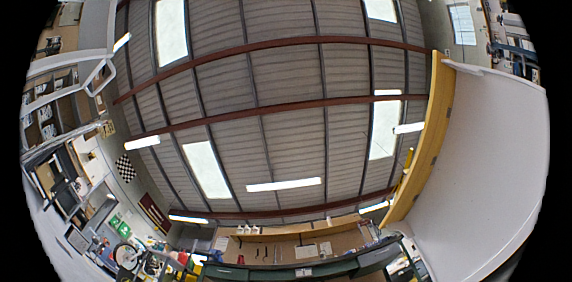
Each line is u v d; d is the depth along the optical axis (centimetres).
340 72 323.1
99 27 15.8
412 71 313.2
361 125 379.9
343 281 118.6
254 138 385.8
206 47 286.0
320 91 341.8
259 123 354.2
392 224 83.7
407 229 75.3
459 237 30.9
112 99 270.1
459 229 33.2
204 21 256.9
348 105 356.8
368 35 274.6
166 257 104.3
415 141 409.5
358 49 298.3
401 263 283.8
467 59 141.5
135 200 328.2
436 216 54.4
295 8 258.3
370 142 385.5
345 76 327.0
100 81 113.9
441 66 40.4
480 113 29.3
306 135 387.0
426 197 67.3
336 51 302.3
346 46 296.5
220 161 409.5
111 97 264.7
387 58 303.6
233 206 491.7
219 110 351.9
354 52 301.9
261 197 472.8
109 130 261.7
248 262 157.7
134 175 350.3
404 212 81.3
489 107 22.9
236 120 364.4
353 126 380.5
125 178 306.4
